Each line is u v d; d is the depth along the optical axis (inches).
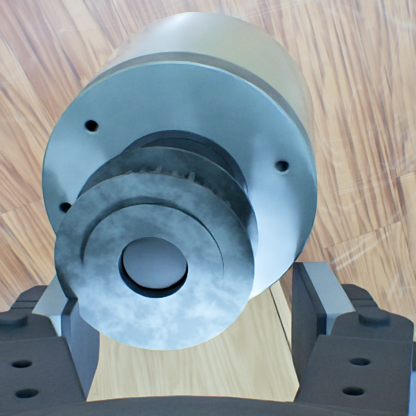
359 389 3.69
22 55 45.15
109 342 53.48
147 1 44.43
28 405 3.52
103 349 53.24
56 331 5.45
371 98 51.60
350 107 51.76
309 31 47.56
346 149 53.99
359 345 4.21
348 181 55.91
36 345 4.22
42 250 54.83
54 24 44.30
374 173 55.87
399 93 51.76
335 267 61.43
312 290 5.96
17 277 56.03
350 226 58.83
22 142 48.89
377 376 3.82
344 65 49.58
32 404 3.53
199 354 50.60
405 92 51.80
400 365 3.95
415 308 66.49
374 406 3.50
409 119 53.31
